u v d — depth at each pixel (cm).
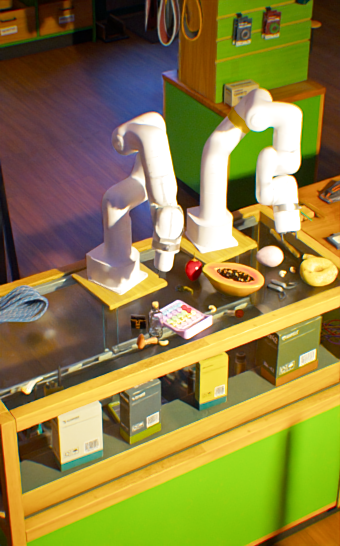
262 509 324.6
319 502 339.7
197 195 537.9
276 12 485.4
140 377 268.4
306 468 327.4
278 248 307.4
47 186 554.7
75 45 731.8
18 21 697.8
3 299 283.3
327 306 295.6
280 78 511.5
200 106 506.9
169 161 270.6
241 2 478.7
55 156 584.8
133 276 296.6
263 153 300.0
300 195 346.3
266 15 487.1
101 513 285.6
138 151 289.5
